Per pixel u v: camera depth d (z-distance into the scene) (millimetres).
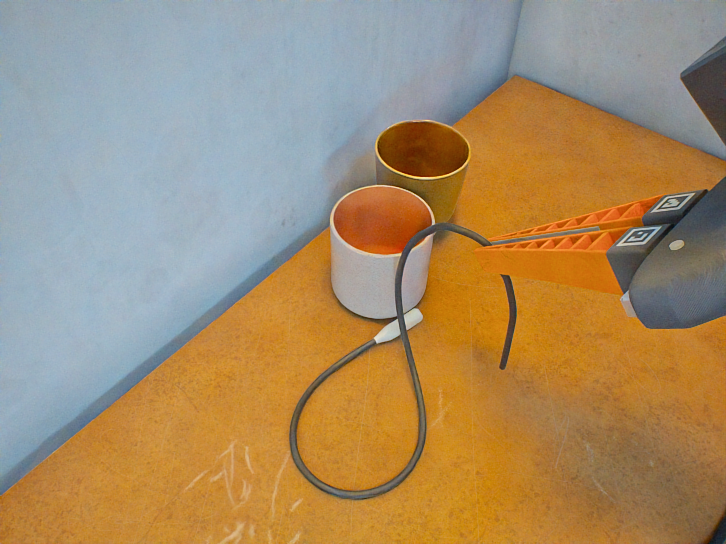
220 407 477
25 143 339
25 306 391
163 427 466
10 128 329
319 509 429
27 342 406
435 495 437
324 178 590
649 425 475
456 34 656
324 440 462
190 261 496
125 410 474
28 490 432
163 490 435
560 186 652
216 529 418
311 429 467
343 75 536
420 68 632
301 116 518
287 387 490
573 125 722
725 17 622
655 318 267
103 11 338
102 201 399
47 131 346
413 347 517
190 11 382
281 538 416
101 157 383
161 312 498
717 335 532
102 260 423
